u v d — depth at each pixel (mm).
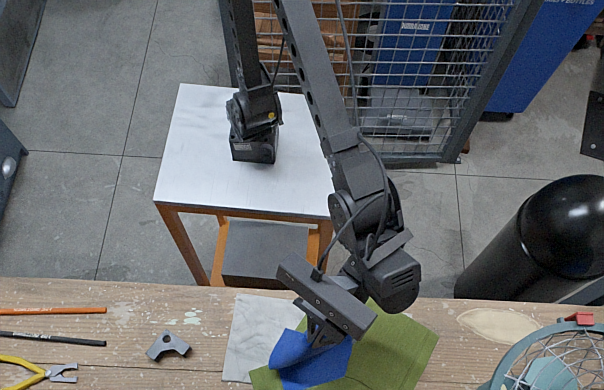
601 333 591
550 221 1163
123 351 757
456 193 1966
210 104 1027
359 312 481
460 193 1967
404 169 2000
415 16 1692
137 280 1762
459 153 1954
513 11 1303
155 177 1933
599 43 2301
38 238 1809
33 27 2152
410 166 2008
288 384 733
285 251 1478
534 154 2059
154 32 2232
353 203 518
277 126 948
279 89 855
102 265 1779
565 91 2203
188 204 936
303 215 940
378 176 519
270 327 779
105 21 2245
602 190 1119
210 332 775
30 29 2128
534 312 812
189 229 1851
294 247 1484
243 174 963
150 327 774
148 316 780
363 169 515
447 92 2170
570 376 613
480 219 1924
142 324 775
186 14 2284
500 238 1398
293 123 1017
